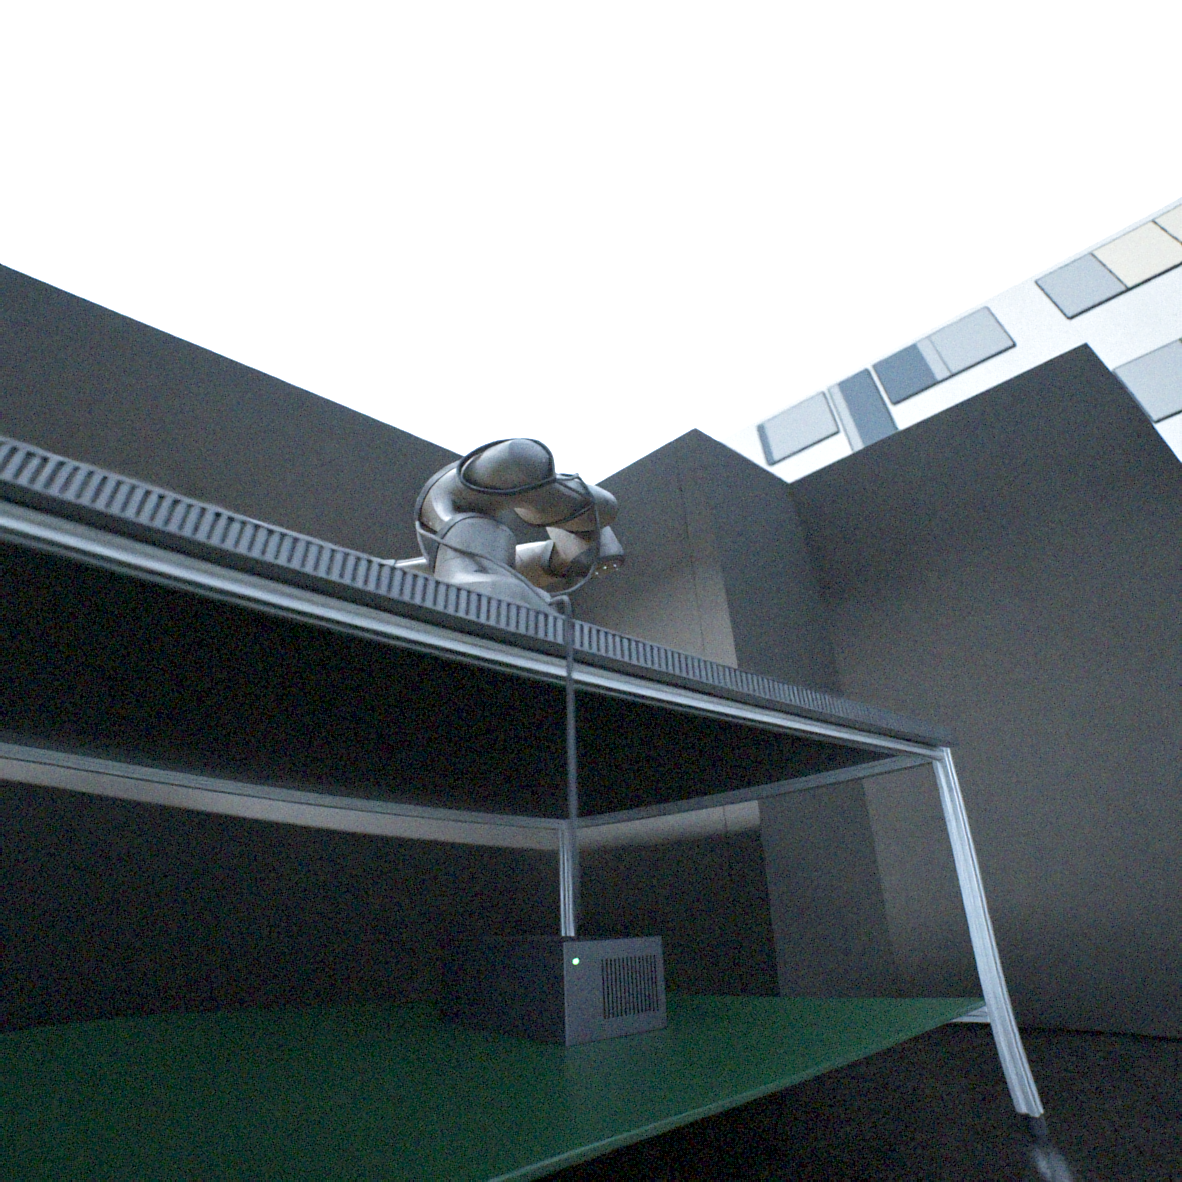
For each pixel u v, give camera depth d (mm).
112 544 559
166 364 2187
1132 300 9196
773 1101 1240
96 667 877
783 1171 920
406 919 1829
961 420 2716
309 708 1042
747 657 2278
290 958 1566
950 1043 1585
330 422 2581
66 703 1032
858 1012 1167
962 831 1339
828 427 12658
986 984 1155
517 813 2051
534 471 1037
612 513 1300
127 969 1327
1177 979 1489
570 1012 1060
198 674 901
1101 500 2174
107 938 1334
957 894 1970
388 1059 916
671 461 2899
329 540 2330
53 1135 636
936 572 2540
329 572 649
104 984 1287
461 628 750
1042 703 2061
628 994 1151
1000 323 10739
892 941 2034
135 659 849
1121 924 1619
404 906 1848
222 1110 677
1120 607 2000
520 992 1148
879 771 1540
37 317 1919
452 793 1718
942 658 2382
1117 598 2017
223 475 2159
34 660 853
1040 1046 1475
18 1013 1184
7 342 1819
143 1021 1154
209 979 1420
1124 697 1884
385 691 970
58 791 1422
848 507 2963
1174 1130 1016
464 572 945
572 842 631
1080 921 1691
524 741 1238
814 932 1815
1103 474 2199
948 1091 1218
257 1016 1247
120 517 530
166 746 1288
